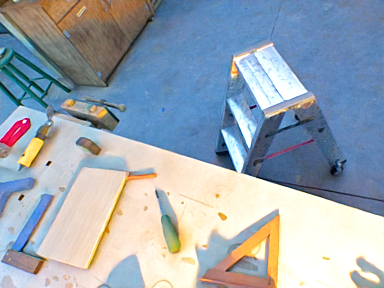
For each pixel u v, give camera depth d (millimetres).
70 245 719
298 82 989
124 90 2501
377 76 1817
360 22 2163
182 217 695
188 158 798
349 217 588
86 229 733
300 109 954
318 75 1964
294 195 649
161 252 658
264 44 1137
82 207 782
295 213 624
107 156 893
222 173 738
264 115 930
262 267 579
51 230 768
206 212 685
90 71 2442
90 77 2538
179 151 1911
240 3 2820
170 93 2299
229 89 1297
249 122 1224
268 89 1010
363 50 1984
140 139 2083
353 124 1661
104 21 2428
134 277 641
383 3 2218
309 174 1554
